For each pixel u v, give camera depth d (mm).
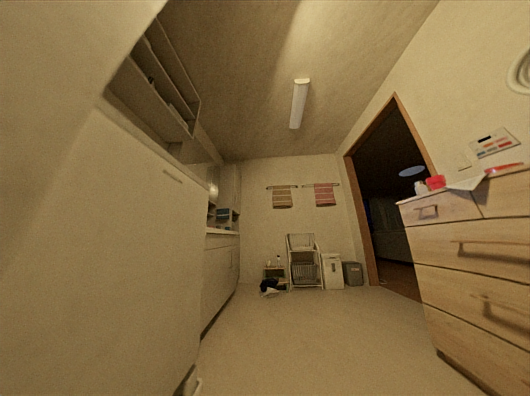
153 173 382
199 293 581
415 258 696
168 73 1012
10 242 87
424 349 614
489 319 418
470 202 459
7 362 143
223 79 1252
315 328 905
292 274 1774
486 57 599
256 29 901
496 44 578
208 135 2000
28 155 95
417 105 943
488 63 593
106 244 249
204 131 1904
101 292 229
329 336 810
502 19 572
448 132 763
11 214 87
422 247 657
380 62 1074
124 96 732
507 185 376
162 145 1120
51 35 108
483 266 425
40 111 101
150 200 368
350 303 1222
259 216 2290
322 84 1305
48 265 167
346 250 1984
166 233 422
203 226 664
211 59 1081
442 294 548
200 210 645
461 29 669
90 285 213
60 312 173
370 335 771
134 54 697
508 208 376
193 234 574
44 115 103
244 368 604
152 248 364
